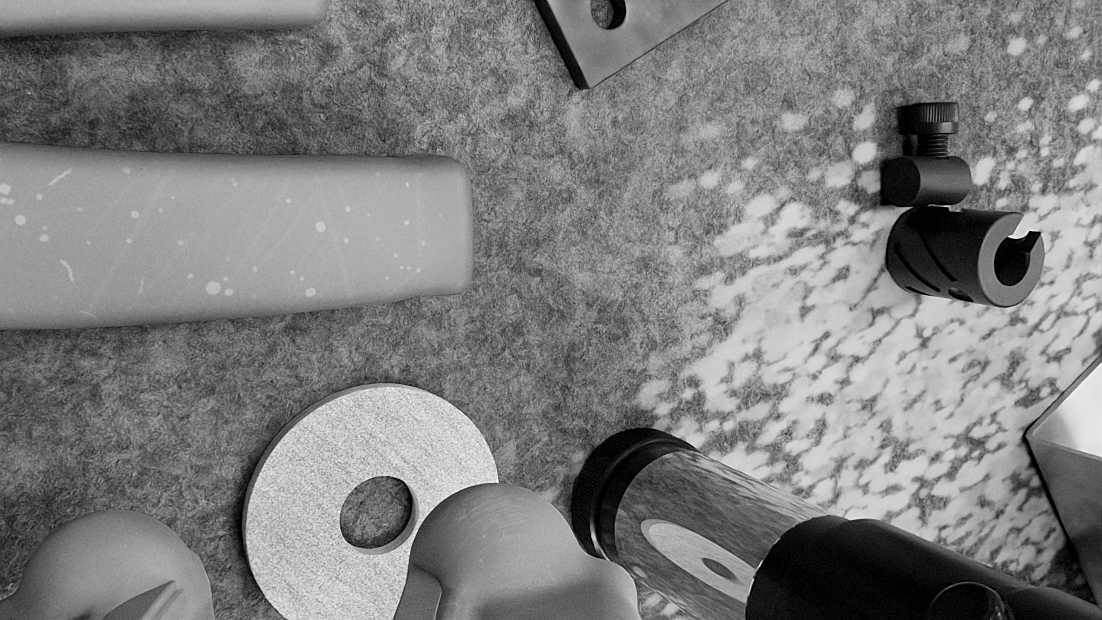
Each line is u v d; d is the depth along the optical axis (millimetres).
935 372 292
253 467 209
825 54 258
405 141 213
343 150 208
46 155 161
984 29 281
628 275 242
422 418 220
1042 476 319
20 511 191
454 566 142
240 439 207
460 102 217
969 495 306
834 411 276
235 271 174
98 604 142
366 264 183
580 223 234
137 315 170
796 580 178
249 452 208
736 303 257
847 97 263
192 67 193
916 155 277
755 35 248
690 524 208
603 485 235
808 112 259
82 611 141
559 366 237
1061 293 311
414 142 214
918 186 261
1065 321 314
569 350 238
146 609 140
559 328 236
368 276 183
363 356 216
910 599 161
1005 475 311
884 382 284
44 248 161
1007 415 307
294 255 177
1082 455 293
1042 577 327
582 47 222
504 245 227
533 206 229
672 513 213
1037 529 321
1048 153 299
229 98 197
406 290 188
